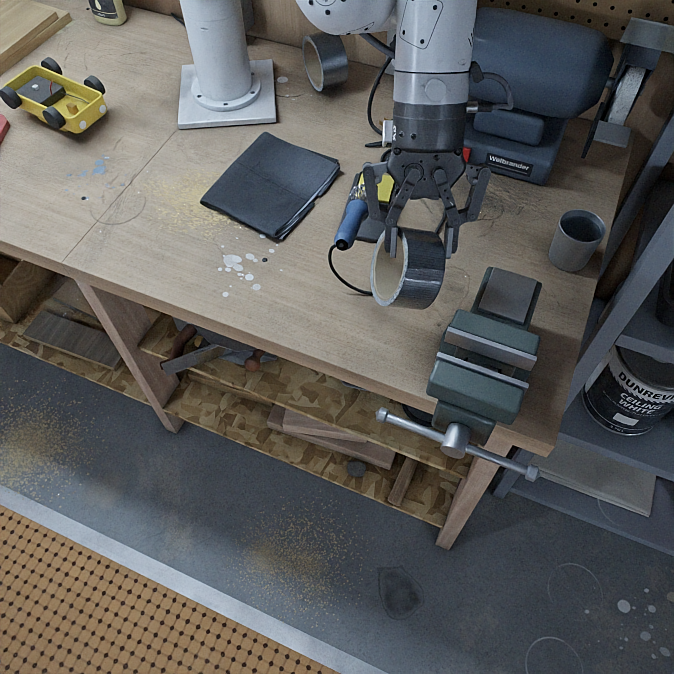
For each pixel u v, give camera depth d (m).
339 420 1.262
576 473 1.541
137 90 1.133
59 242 0.933
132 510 1.613
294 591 1.500
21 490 1.645
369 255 0.912
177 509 1.613
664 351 0.917
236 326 0.846
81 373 1.649
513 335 0.681
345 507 1.611
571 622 1.455
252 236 0.935
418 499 1.452
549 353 0.816
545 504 1.530
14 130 1.076
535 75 0.856
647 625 1.450
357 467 1.471
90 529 1.586
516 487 1.533
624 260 1.297
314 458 1.511
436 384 0.652
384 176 0.970
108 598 1.490
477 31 0.866
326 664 1.407
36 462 1.688
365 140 1.051
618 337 0.934
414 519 1.591
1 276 1.818
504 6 0.958
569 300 0.863
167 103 1.111
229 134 1.063
